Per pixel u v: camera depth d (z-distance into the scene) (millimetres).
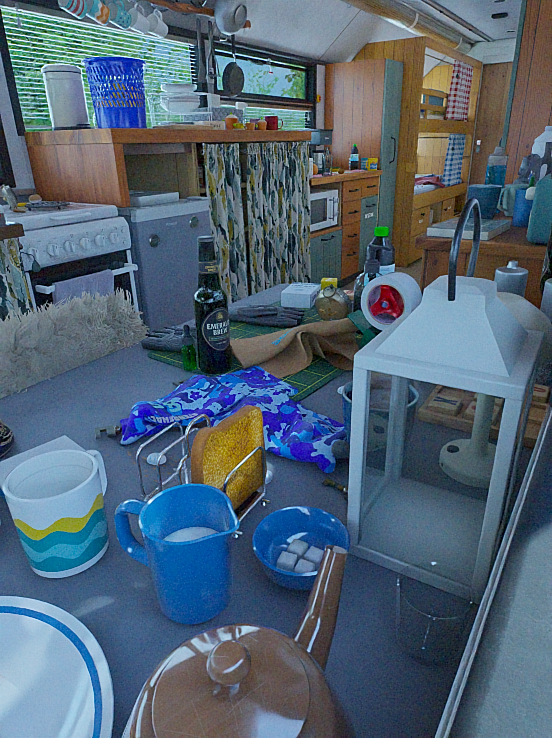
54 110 2262
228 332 876
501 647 130
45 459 502
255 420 551
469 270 437
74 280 1899
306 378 867
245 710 242
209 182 2551
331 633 346
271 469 632
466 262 1238
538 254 1137
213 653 246
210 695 247
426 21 4418
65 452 506
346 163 4462
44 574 473
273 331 1088
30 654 393
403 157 4558
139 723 252
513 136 1860
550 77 1741
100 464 544
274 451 649
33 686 374
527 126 1826
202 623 430
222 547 404
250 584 467
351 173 3895
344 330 973
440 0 3894
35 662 387
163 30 2597
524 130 1836
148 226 2240
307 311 1212
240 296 2982
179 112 2774
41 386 865
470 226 1269
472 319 391
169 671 267
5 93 2204
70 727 341
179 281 2464
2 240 1637
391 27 4405
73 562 472
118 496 589
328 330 957
